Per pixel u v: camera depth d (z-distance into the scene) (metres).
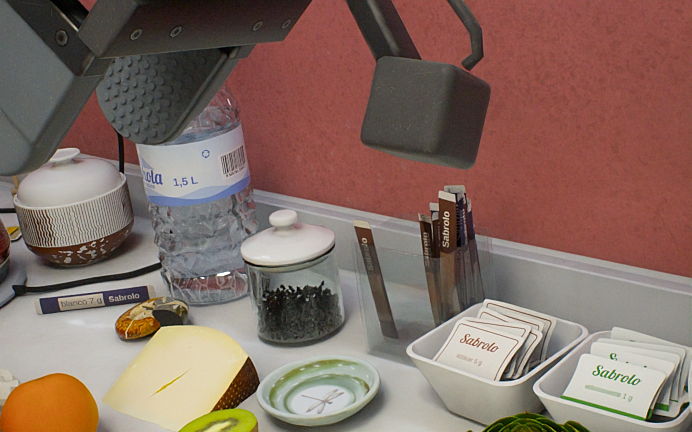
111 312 1.064
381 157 1.013
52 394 0.786
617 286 0.854
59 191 1.143
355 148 1.034
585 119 0.842
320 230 0.948
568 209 0.884
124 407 0.877
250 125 1.132
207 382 0.862
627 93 0.808
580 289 0.881
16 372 0.967
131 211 1.208
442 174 0.967
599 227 0.868
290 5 0.348
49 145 0.315
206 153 0.992
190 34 0.312
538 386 0.721
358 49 0.985
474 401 0.766
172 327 0.931
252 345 0.957
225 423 0.766
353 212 1.066
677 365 0.707
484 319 0.800
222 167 1.004
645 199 0.830
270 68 1.079
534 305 0.921
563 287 0.892
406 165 0.994
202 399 0.850
